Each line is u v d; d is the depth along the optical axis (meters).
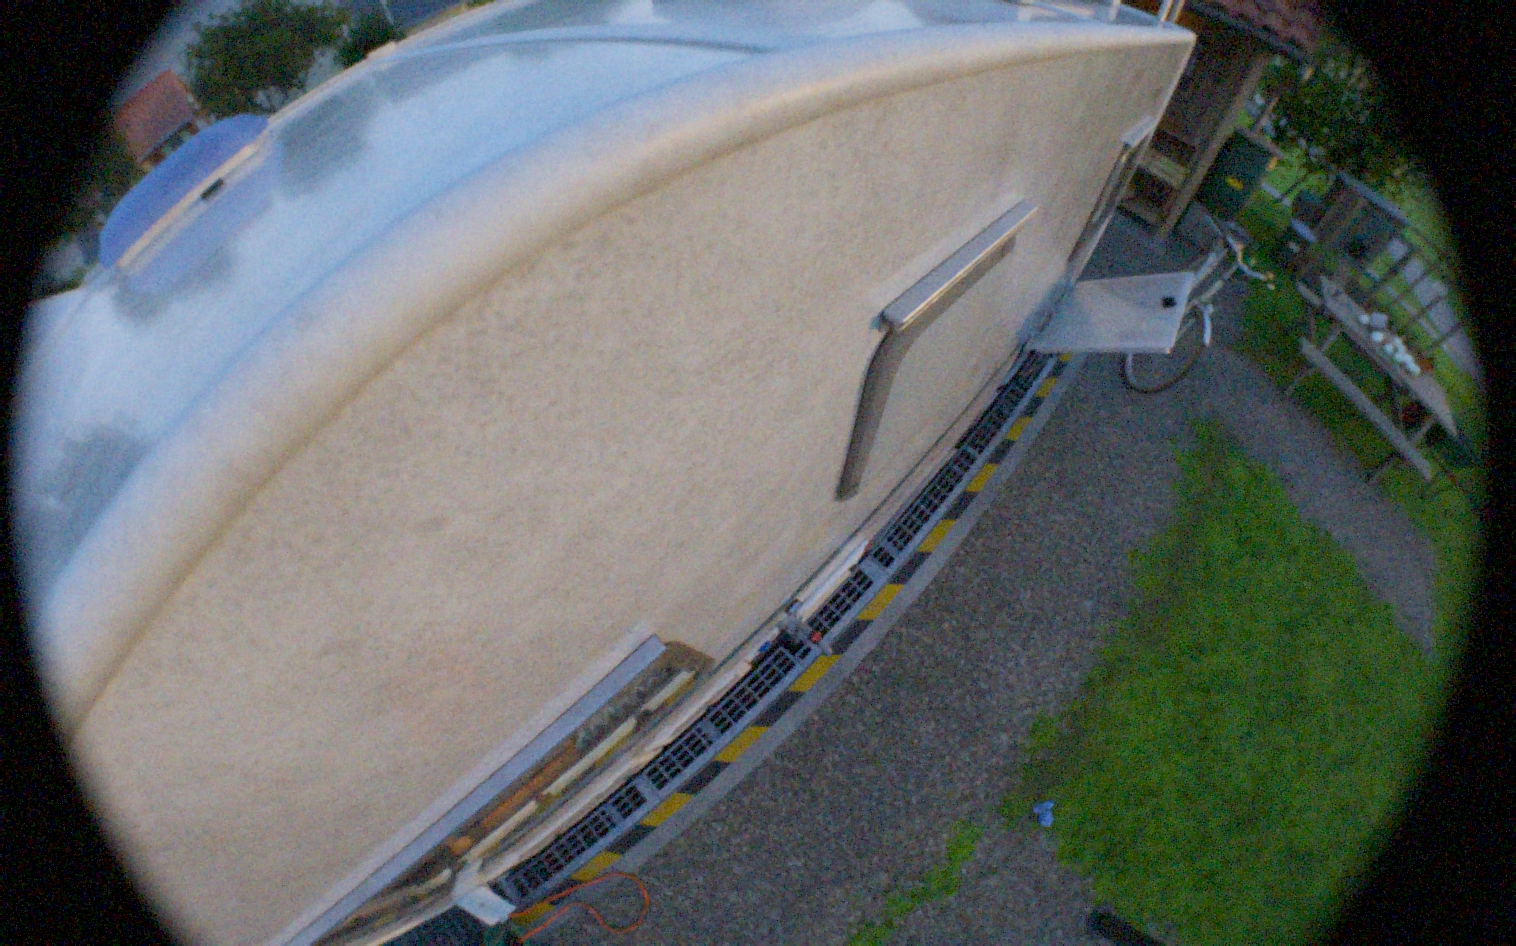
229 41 8.838
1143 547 1.929
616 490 0.300
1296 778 1.181
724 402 0.329
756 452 0.430
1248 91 1.693
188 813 0.125
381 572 0.183
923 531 2.094
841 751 1.669
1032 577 1.935
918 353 0.517
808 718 1.746
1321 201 2.745
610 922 1.345
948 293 0.479
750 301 0.272
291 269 0.133
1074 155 0.591
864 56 0.182
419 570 0.203
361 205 0.151
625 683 0.537
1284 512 1.885
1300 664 1.453
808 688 1.805
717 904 1.385
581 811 1.417
